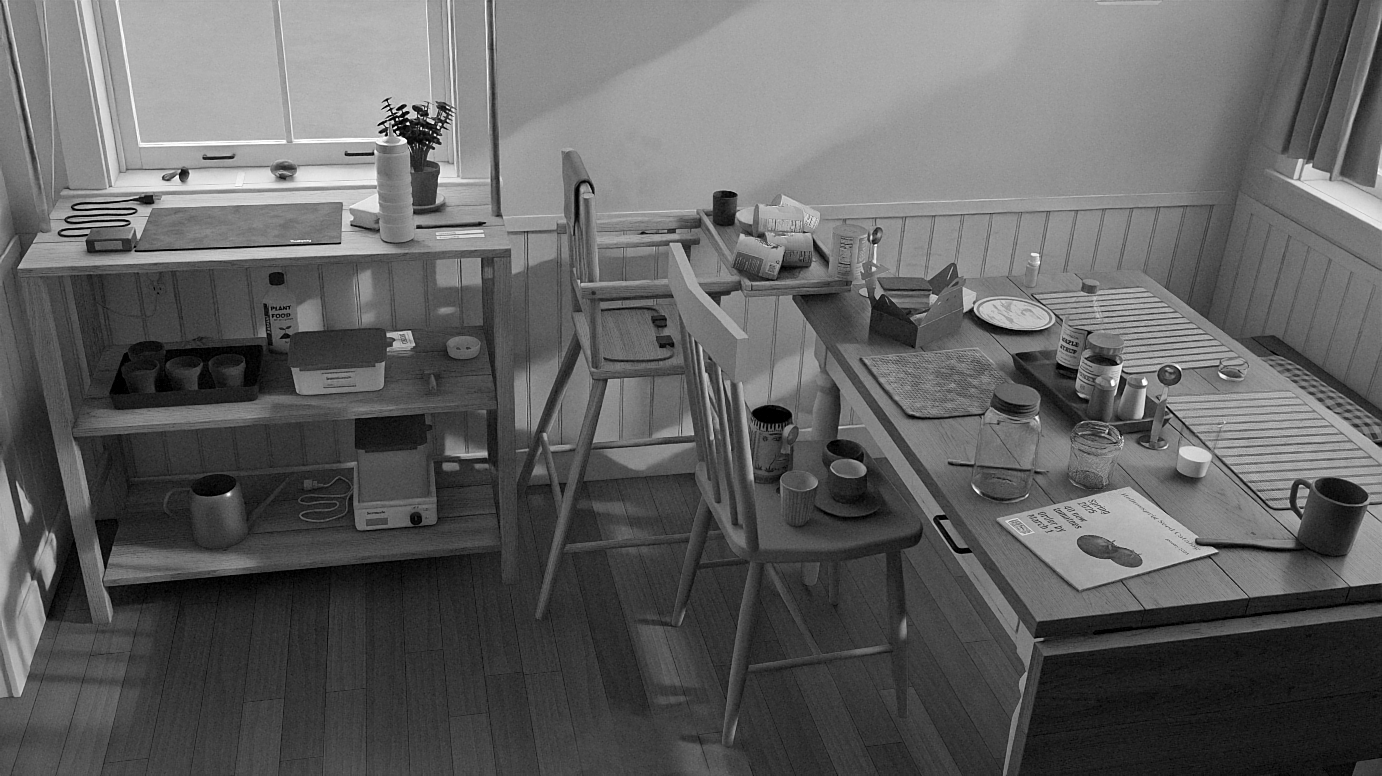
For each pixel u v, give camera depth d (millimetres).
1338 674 1960
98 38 2833
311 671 2778
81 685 2709
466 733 2631
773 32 3056
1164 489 2150
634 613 3004
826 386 2865
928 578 3176
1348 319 3169
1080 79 3287
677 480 3532
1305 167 3288
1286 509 2110
